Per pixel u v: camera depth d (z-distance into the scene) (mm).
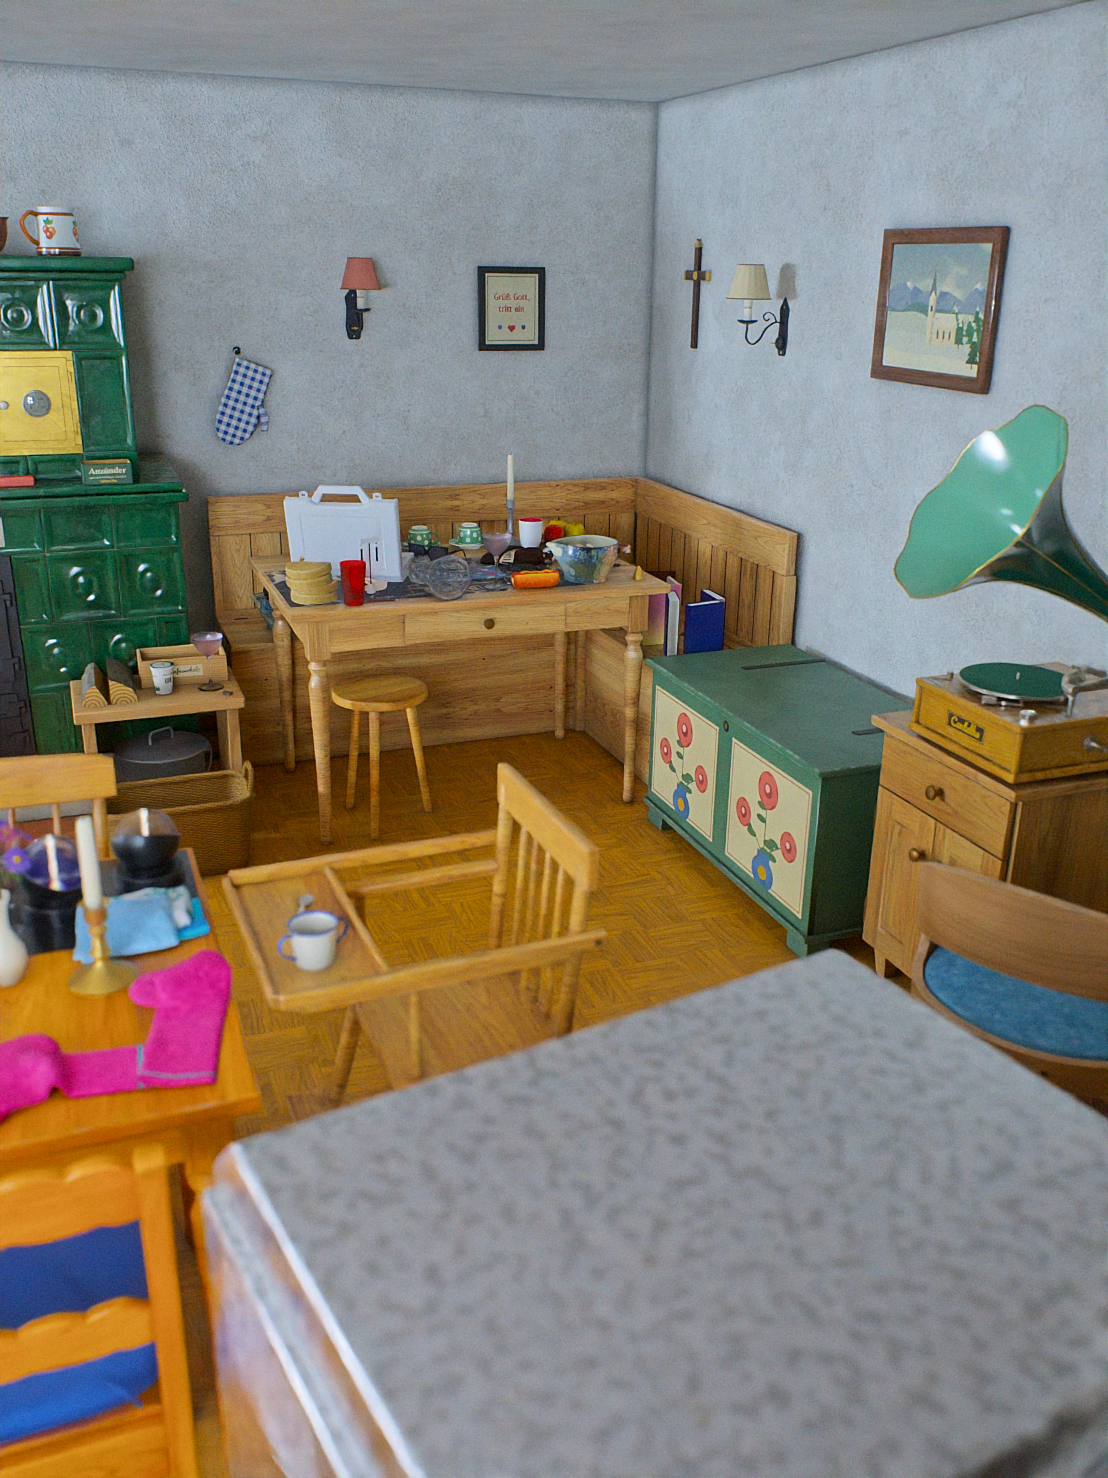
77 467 3964
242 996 3186
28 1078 1562
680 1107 1212
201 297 4456
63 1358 1395
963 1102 1226
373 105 4453
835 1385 914
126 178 4255
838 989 1413
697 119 4544
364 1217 1066
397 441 4865
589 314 4972
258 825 4144
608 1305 980
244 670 4496
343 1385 953
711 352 4637
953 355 3389
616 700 4692
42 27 3404
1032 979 2109
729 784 3660
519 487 5030
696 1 2924
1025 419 2641
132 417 3972
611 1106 1211
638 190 4883
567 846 1927
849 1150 1157
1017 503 2714
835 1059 1289
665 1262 1024
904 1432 878
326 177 4474
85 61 3997
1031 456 2650
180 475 4624
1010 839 2753
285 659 4425
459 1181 1109
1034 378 3143
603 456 5185
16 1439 1467
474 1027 2035
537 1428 876
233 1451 1304
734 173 4350
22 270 3726
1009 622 3324
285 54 3792
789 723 3495
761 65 3852
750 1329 961
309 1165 1126
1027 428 2640
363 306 4517
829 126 3815
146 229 4326
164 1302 1402
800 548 4225
